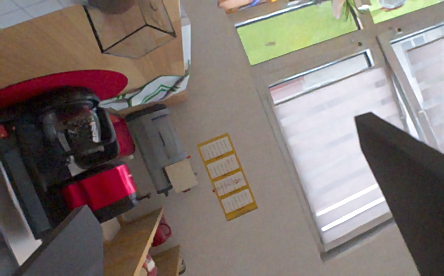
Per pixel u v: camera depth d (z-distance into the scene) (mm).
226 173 1482
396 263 1658
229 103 1491
